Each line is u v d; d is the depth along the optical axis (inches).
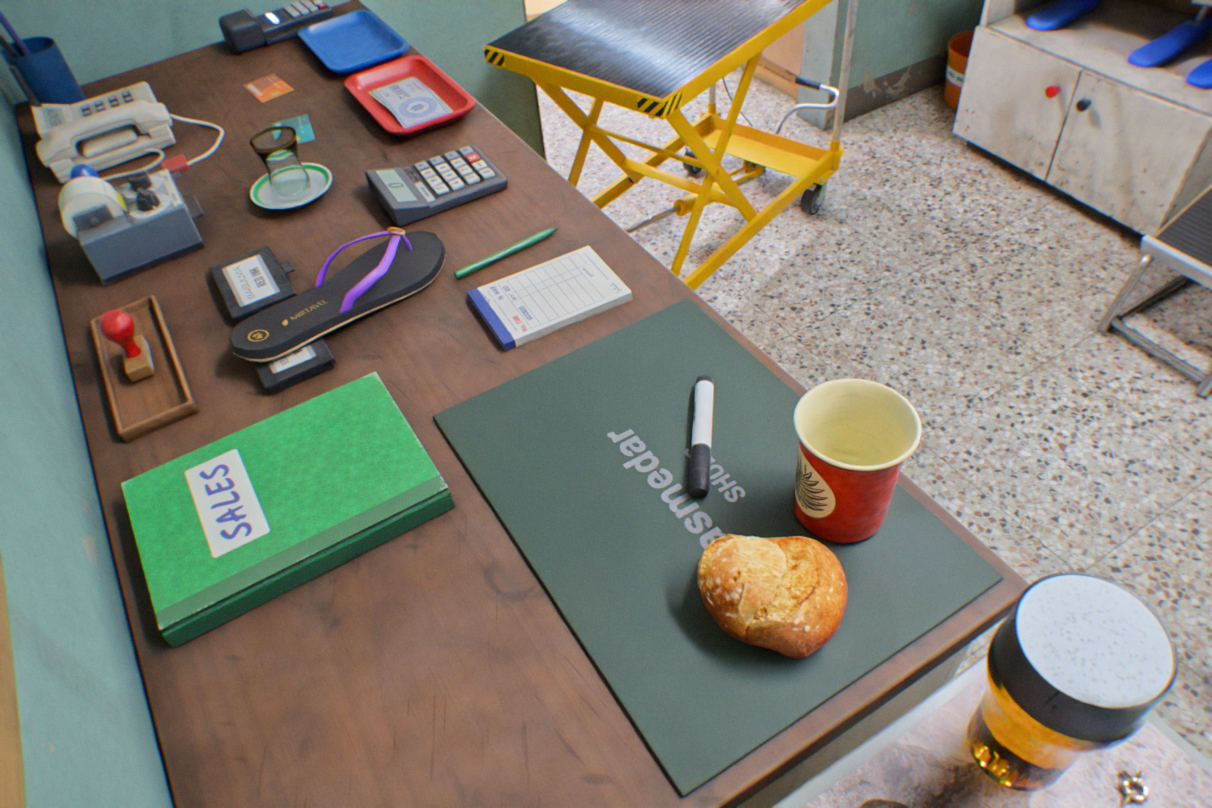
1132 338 73.37
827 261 85.56
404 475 29.16
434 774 23.03
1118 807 20.85
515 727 23.75
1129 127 77.72
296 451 30.35
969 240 86.02
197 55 57.71
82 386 35.14
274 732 24.20
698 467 28.40
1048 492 64.36
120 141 47.39
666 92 60.15
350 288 36.75
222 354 35.77
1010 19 87.73
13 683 15.80
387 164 45.31
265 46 57.61
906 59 102.51
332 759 23.53
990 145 92.50
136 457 32.08
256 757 23.72
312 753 23.69
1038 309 78.27
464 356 34.47
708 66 62.30
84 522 28.01
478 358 34.32
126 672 24.89
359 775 23.17
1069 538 61.45
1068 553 60.61
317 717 24.42
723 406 31.20
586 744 23.26
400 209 40.41
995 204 89.86
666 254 88.59
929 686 28.27
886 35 98.27
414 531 28.66
